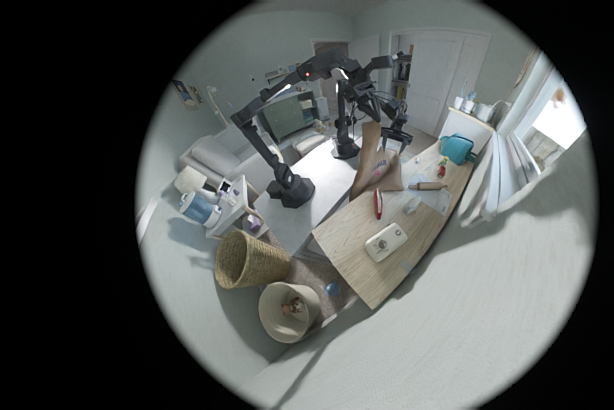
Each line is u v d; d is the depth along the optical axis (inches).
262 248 23.59
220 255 16.89
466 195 18.70
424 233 16.81
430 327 4.06
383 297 12.23
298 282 31.41
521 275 2.05
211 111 31.86
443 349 2.35
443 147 27.50
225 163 27.88
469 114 27.48
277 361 9.39
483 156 23.33
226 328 8.02
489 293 2.93
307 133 54.96
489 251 4.85
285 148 76.58
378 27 39.01
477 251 6.00
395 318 7.43
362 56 65.59
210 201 19.42
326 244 15.99
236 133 35.06
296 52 45.43
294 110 72.48
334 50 5.55
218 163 23.81
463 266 6.29
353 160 27.62
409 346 3.69
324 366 5.04
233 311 12.36
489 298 2.74
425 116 78.15
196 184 13.80
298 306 22.85
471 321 2.59
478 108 24.20
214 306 9.02
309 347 11.36
